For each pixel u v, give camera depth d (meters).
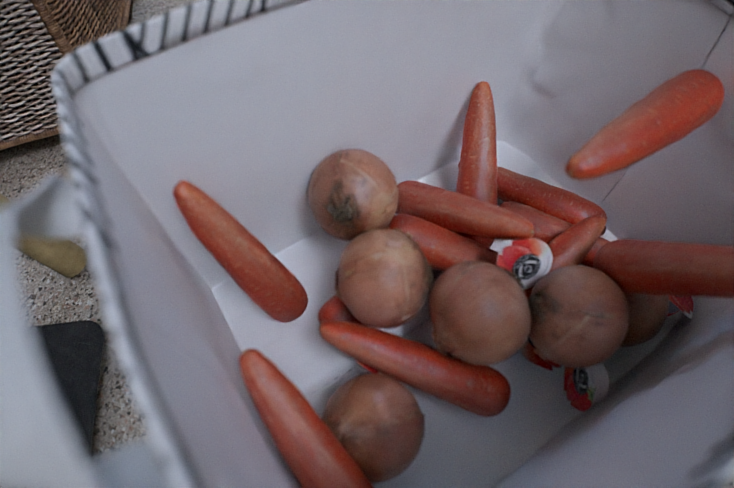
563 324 0.268
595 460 0.194
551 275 0.295
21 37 0.367
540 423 0.325
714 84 0.247
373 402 0.270
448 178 0.453
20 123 0.444
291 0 0.222
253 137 0.284
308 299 0.383
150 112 0.228
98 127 0.214
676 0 0.256
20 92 0.413
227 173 0.295
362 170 0.306
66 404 0.319
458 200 0.344
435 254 0.341
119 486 0.086
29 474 0.065
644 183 0.354
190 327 0.209
